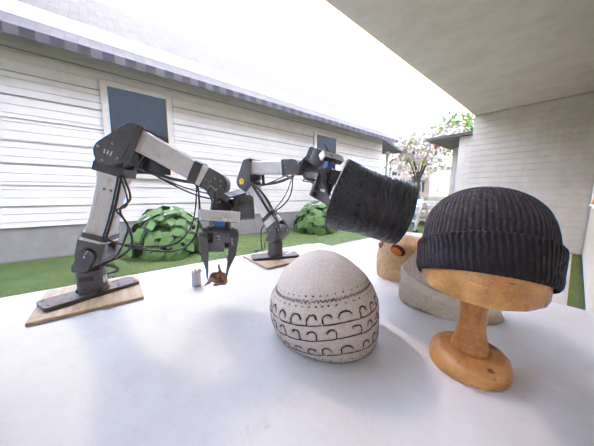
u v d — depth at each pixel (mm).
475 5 2025
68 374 357
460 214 309
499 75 3216
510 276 264
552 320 522
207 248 556
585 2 1983
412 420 290
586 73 3143
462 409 305
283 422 286
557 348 427
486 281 278
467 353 362
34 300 596
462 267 291
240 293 648
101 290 608
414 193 571
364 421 288
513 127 4428
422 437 270
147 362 384
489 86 3547
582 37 2425
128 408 302
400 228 566
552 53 2704
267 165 924
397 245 713
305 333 369
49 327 480
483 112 4680
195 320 510
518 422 288
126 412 297
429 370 372
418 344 435
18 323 493
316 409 303
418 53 2726
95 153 539
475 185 4957
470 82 3425
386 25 2275
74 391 327
